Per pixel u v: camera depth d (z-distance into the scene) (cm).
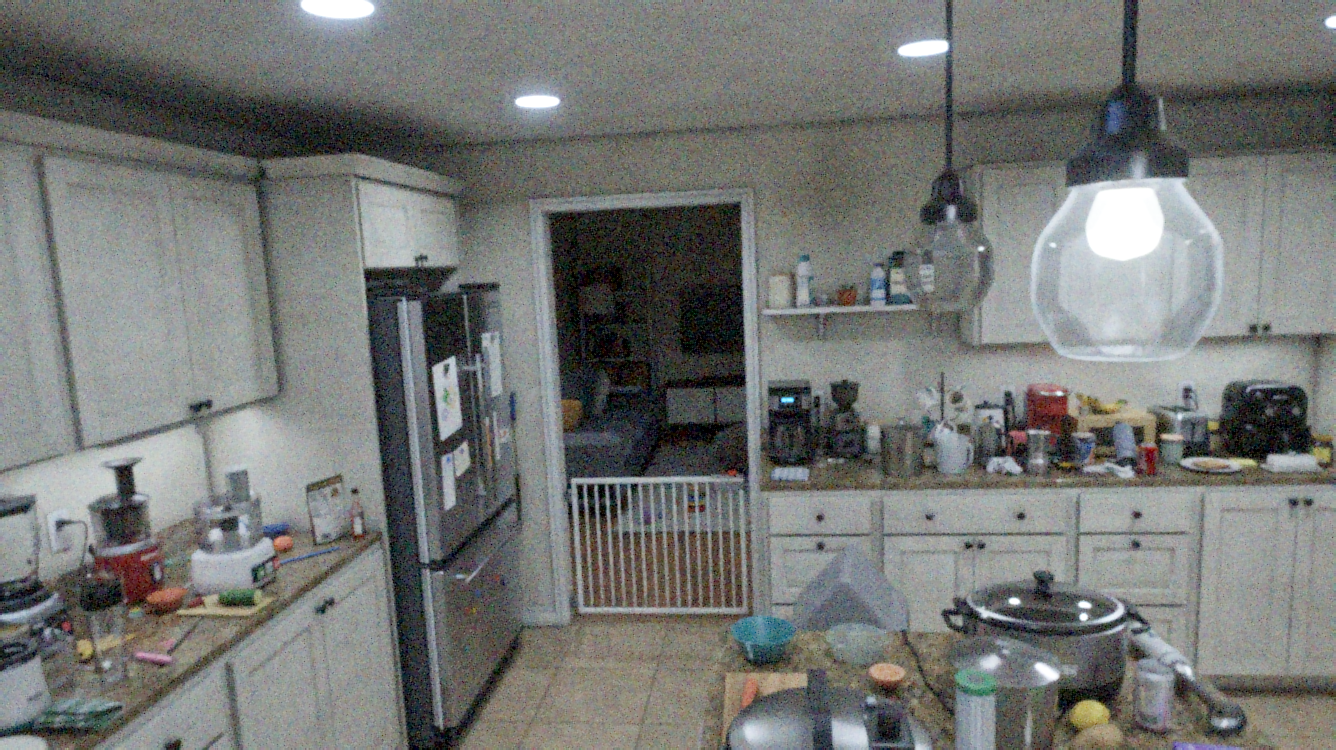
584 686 368.5
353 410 298.3
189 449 298.2
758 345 400.5
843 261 390.5
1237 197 337.7
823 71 278.7
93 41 208.7
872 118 379.8
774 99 324.1
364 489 302.2
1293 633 327.6
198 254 257.3
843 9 209.4
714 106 333.2
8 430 191.7
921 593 341.8
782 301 382.9
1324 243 336.7
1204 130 365.6
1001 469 348.6
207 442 306.4
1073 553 334.5
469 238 408.5
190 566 274.2
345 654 273.6
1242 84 335.8
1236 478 323.2
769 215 391.2
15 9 182.5
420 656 314.5
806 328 396.8
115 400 222.9
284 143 362.7
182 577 264.2
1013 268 351.0
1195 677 169.1
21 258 195.7
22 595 208.0
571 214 897.8
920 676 182.4
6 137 194.0
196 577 245.5
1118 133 70.4
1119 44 259.1
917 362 393.4
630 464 658.7
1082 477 332.9
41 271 201.0
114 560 240.3
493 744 326.5
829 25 223.4
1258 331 343.9
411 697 317.4
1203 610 330.1
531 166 400.1
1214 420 380.5
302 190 288.7
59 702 180.3
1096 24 234.3
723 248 897.2
